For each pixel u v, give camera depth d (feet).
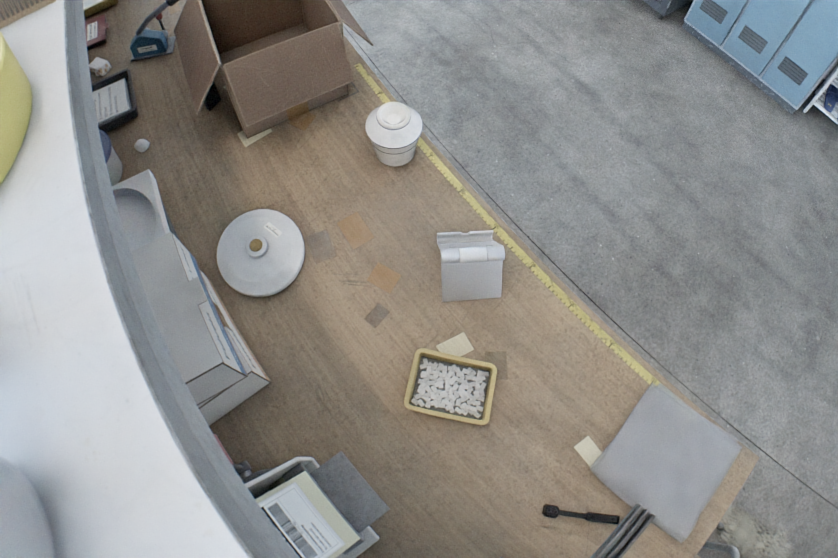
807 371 5.137
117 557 0.288
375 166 2.771
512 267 2.597
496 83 7.166
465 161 6.052
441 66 7.079
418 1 7.971
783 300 5.840
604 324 2.501
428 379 1.990
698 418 2.216
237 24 2.881
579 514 1.706
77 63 0.946
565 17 8.814
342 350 1.980
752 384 4.885
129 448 0.433
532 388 2.143
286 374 1.791
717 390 4.752
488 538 1.550
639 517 1.590
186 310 1.353
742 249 6.281
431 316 2.260
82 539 0.271
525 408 2.059
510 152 6.364
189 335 1.296
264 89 2.336
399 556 1.375
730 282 5.853
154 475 0.426
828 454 4.343
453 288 2.327
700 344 5.133
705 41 9.490
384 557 1.350
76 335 0.504
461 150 6.151
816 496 3.934
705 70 8.931
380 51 6.921
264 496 1.151
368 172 2.727
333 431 1.691
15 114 0.638
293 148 2.656
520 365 2.214
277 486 1.297
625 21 9.283
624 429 2.096
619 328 5.050
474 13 8.162
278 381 1.752
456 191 2.833
